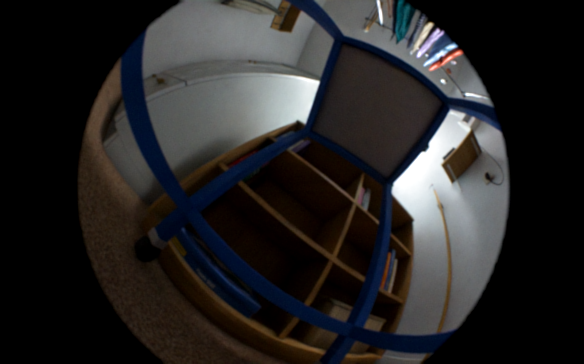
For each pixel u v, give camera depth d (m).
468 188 0.270
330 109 0.469
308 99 1.018
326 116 0.498
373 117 0.388
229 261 0.187
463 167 0.325
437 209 0.518
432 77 0.556
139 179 0.256
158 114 0.218
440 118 0.195
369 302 0.175
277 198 0.743
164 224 0.177
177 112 0.282
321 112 0.499
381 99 0.328
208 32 0.375
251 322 0.203
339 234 0.442
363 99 0.369
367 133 0.441
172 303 0.111
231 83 0.386
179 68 0.420
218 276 0.254
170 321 0.062
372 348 0.182
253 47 0.870
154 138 0.092
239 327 0.179
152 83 0.213
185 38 0.271
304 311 0.159
